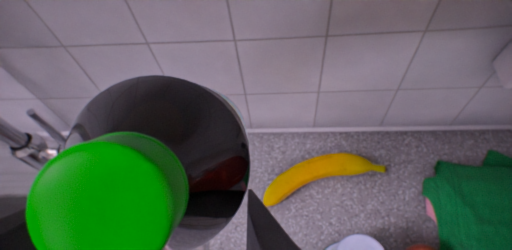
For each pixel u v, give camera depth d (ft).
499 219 1.317
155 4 1.062
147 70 1.346
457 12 1.047
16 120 1.742
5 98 1.567
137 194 0.213
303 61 1.261
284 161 1.623
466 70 1.275
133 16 1.109
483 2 1.015
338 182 1.540
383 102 1.475
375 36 1.142
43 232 0.213
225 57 1.259
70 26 1.160
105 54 1.275
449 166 1.487
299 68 1.297
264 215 0.333
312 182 1.552
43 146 1.534
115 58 1.293
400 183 1.511
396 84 1.363
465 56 1.211
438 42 1.157
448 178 1.435
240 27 1.128
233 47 1.211
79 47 1.248
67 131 1.825
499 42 1.151
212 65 1.301
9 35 1.213
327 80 1.355
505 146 1.559
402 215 1.436
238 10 1.067
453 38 1.139
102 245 0.214
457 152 1.564
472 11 1.043
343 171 1.485
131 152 0.213
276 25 1.114
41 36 1.208
